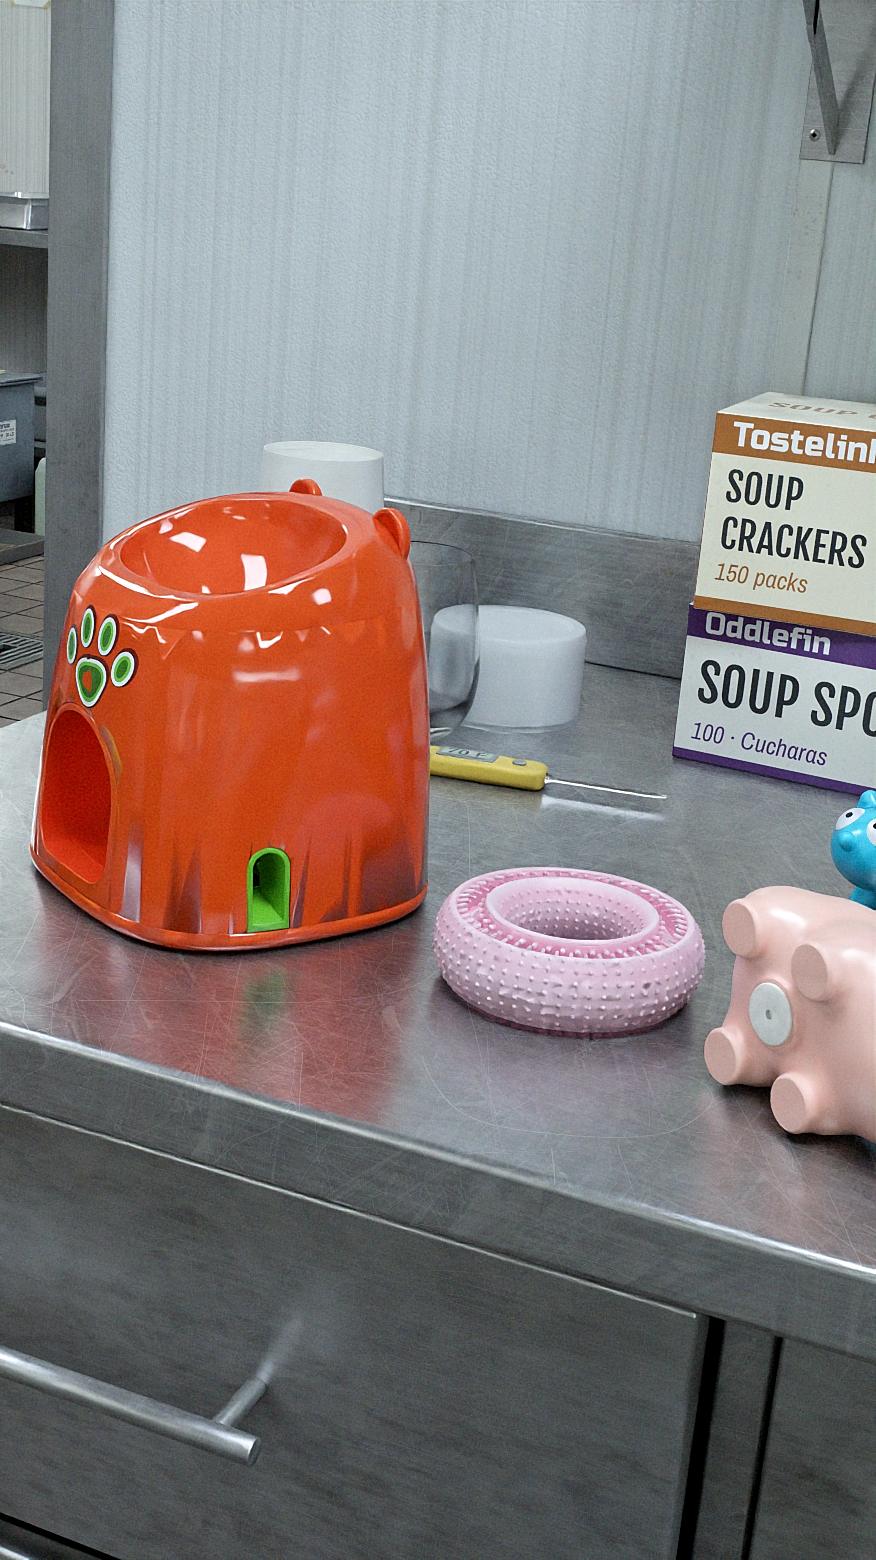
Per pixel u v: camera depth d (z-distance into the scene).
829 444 1.126
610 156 1.363
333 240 1.464
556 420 1.430
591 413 1.418
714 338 1.368
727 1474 0.754
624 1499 0.748
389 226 1.443
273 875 0.887
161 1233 0.807
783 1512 0.751
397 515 0.910
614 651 1.425
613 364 1.402
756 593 1.165
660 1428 0.733
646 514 1.421
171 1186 0.798
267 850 0.871
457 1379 0.765
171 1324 0.818
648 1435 0.736
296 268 1.482
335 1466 0.802
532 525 1.425
